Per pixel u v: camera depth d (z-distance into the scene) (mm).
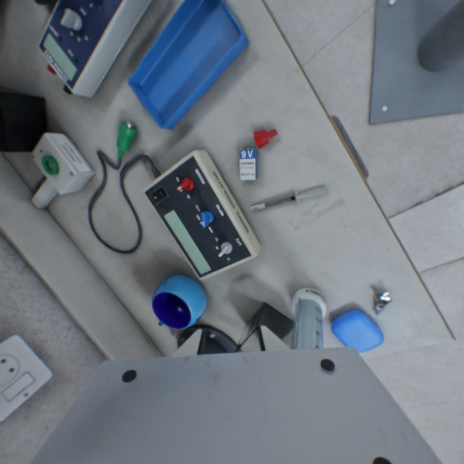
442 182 1037
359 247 370
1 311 427
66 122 452
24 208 515
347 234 368
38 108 440
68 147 447
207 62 339
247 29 313
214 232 383
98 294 556
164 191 382
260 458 73
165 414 89
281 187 373
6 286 449
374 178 1109
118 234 514
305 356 114
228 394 96
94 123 434
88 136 448
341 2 927
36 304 472
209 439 79
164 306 511
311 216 375
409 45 904
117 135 428
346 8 930
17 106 409
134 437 81
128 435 82
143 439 80
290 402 91
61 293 497
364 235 361
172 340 587
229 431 81
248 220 410
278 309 458
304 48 1015
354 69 990
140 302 572
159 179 380
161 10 335
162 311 500
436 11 847
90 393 100
